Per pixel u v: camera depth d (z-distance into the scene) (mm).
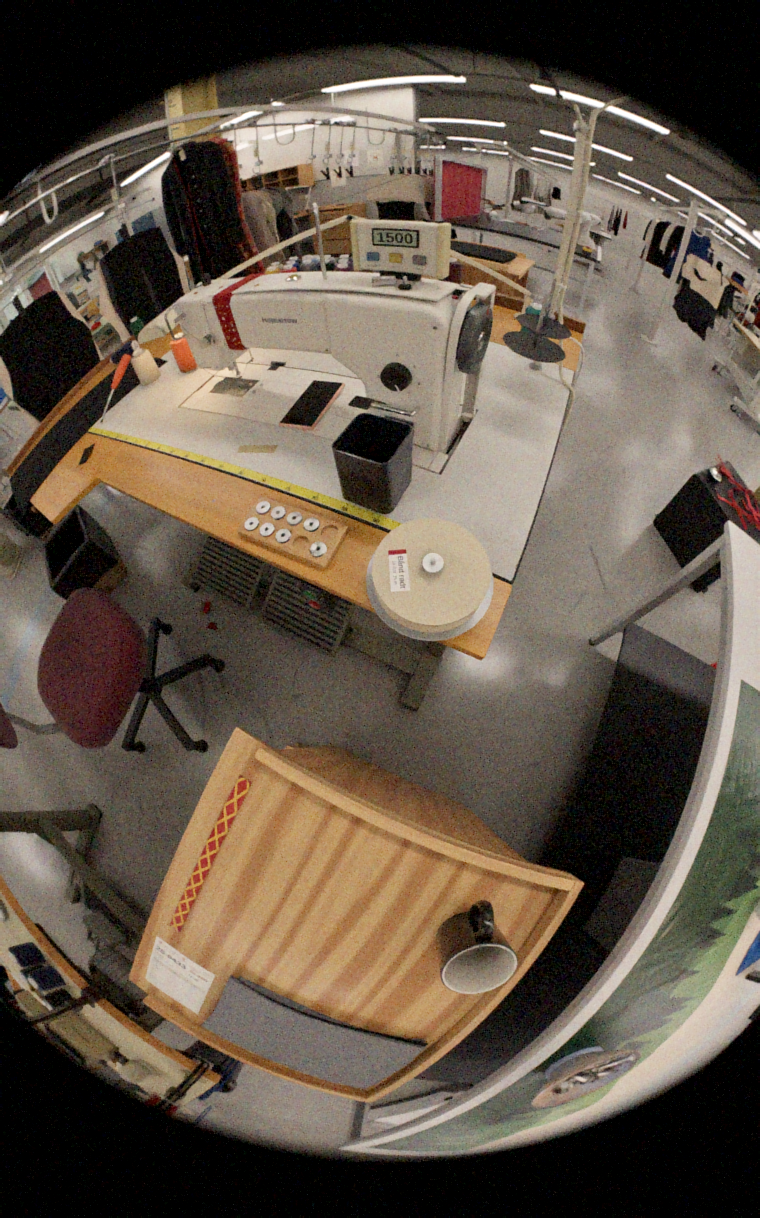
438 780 1059
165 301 941
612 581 1296
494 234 1627
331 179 2092
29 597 1364
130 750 1017
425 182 1426
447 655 1212
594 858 735
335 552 472
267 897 327
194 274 1070
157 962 253
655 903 283
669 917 259
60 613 773
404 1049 195
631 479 1502
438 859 348
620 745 857
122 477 565
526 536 479
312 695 1173
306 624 1147
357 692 1174
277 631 1259
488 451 540
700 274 1325
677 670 926
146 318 915
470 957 278
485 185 1715
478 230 1643
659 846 715
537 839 960
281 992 259
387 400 476
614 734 871
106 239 2710
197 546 1410
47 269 2005
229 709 1156
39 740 1067
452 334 344
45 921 620
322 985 270
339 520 495
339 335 394
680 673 921
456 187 1513
